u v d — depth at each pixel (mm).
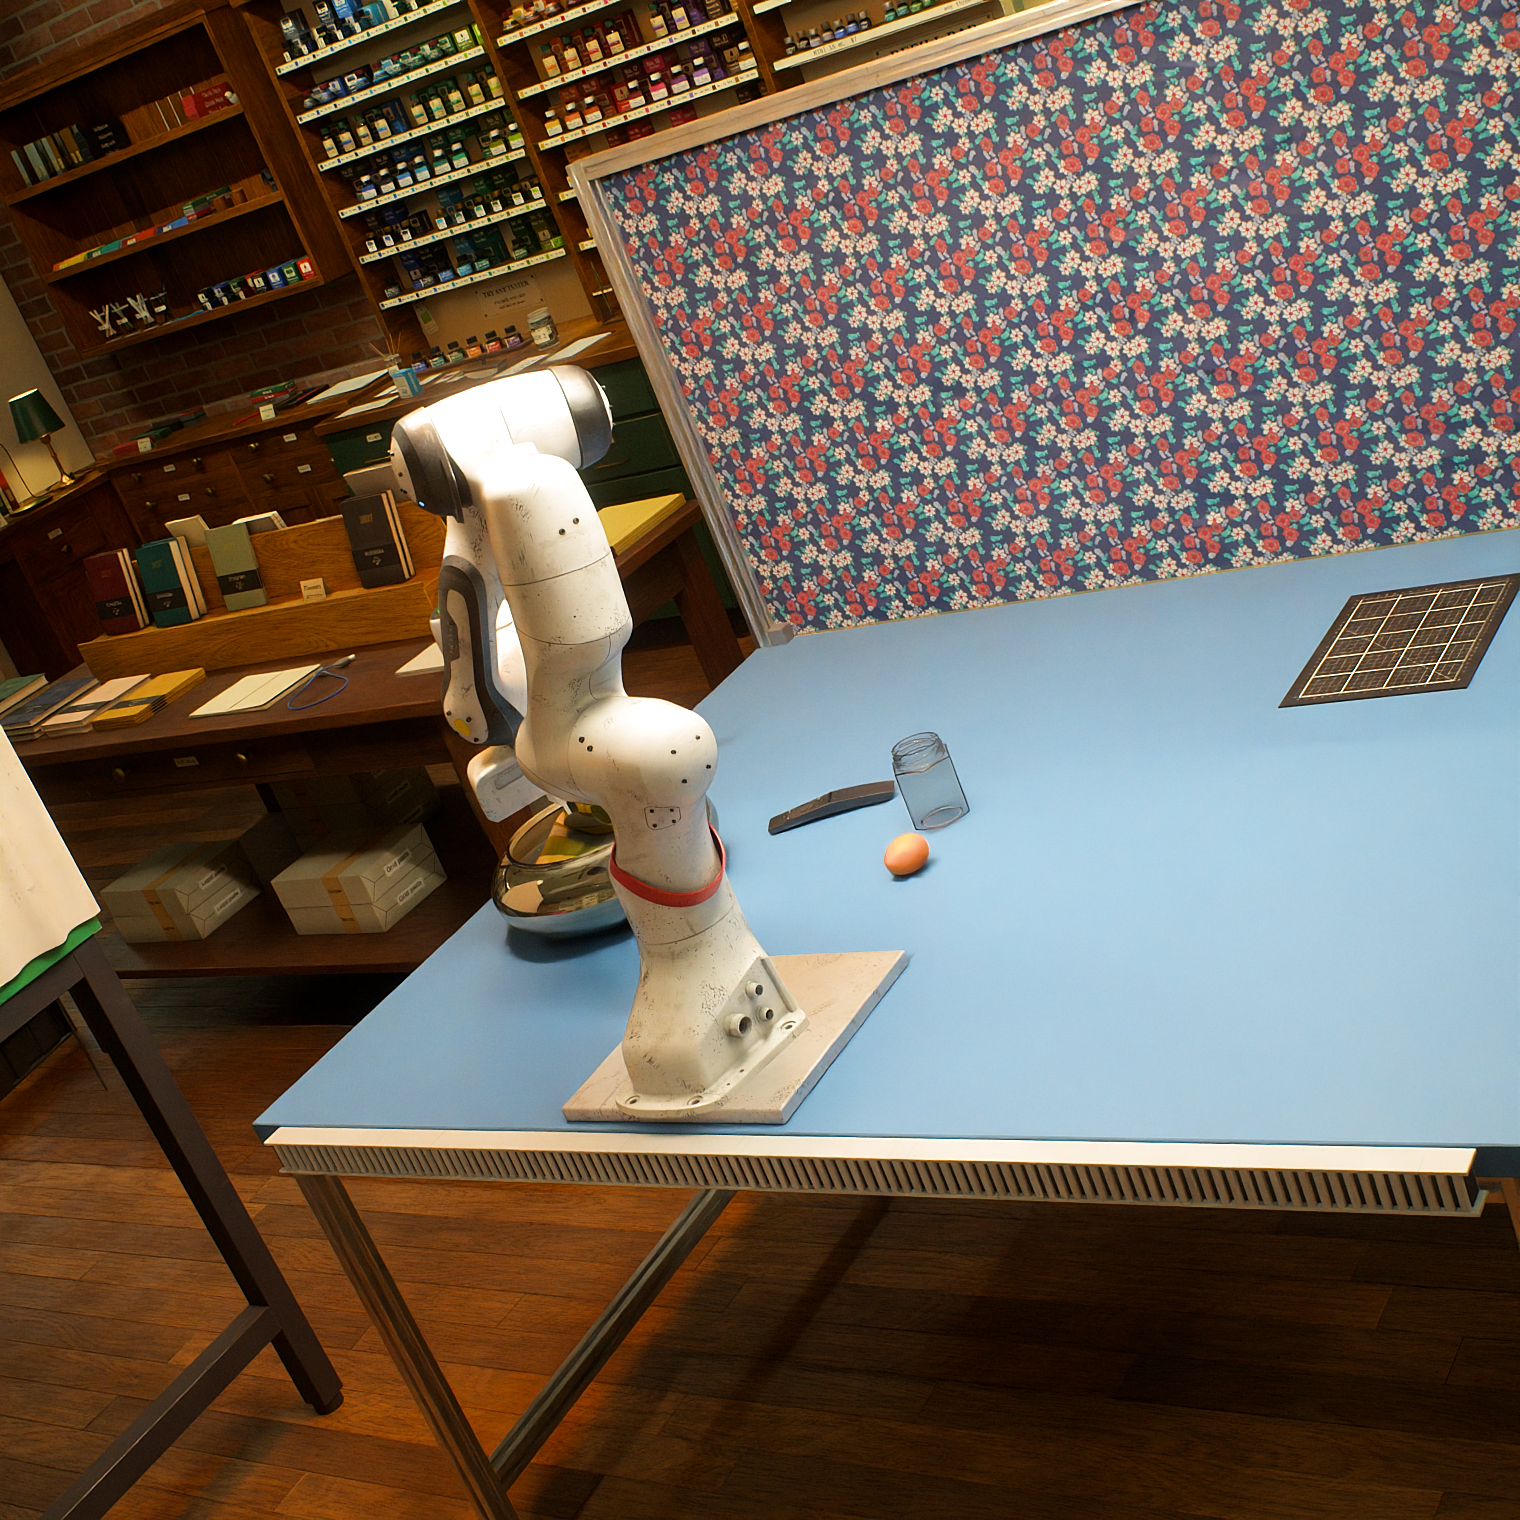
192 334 7492
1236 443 2852
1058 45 2697
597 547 2034
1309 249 2673
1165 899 2193
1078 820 2430
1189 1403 2699
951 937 2288
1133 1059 1949
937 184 2873
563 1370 2867
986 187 2841
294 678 4233
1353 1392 2613
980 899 2343
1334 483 2813
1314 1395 2632
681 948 2146
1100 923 2197
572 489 2019
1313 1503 2478
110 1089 4860
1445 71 2490
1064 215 2808
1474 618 2523
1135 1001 2037
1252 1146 1773
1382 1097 1764
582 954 2593
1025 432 2999
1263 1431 2609
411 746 3964
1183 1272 2930
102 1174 4470
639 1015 2161
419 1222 3810
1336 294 2685
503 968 2641
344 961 4422
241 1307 3770
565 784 2114
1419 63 2499
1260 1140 1772
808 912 2470
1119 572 3039
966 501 3103
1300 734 2421
